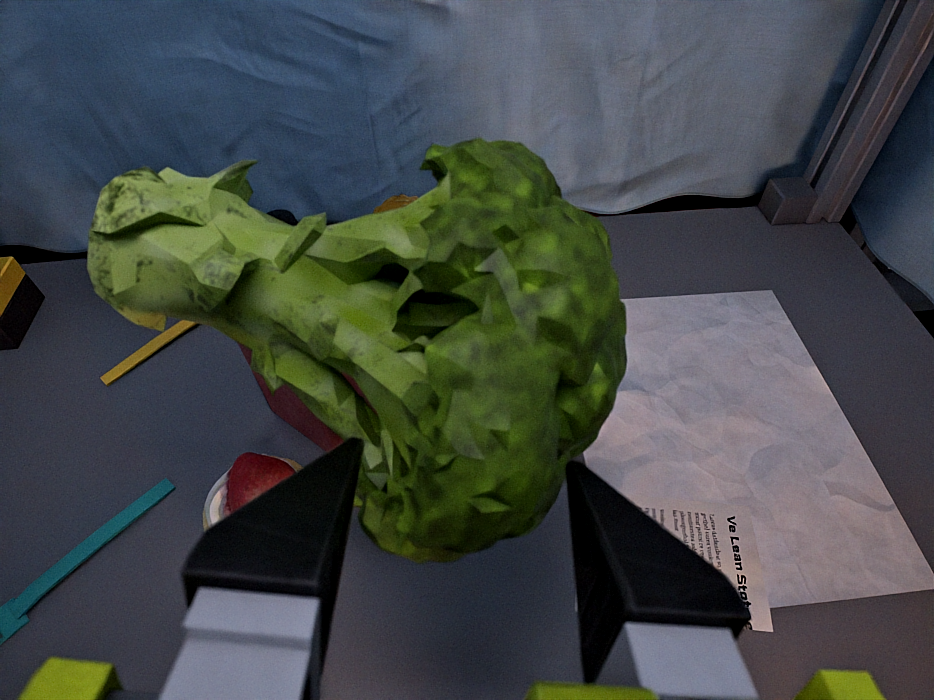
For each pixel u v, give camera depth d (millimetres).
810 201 575
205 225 171
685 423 438
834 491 399
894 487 401
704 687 102
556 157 575
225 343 497
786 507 392
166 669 330
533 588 360
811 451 421
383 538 157
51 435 437
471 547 146
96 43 432
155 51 450
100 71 449
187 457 424
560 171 587
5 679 325
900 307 517
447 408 131
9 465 420
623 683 108
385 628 346
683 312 515
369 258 167
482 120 525
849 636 338
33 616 349
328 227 173
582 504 147
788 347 487
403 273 190
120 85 458
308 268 174
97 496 403
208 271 160
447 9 443
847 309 516
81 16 416
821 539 377
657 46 478
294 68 480
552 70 505
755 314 512
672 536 135
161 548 379
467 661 333
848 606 349
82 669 101
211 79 485
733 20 487
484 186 157
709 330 500
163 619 349
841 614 346
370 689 324
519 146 184
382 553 376
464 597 357
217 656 97
